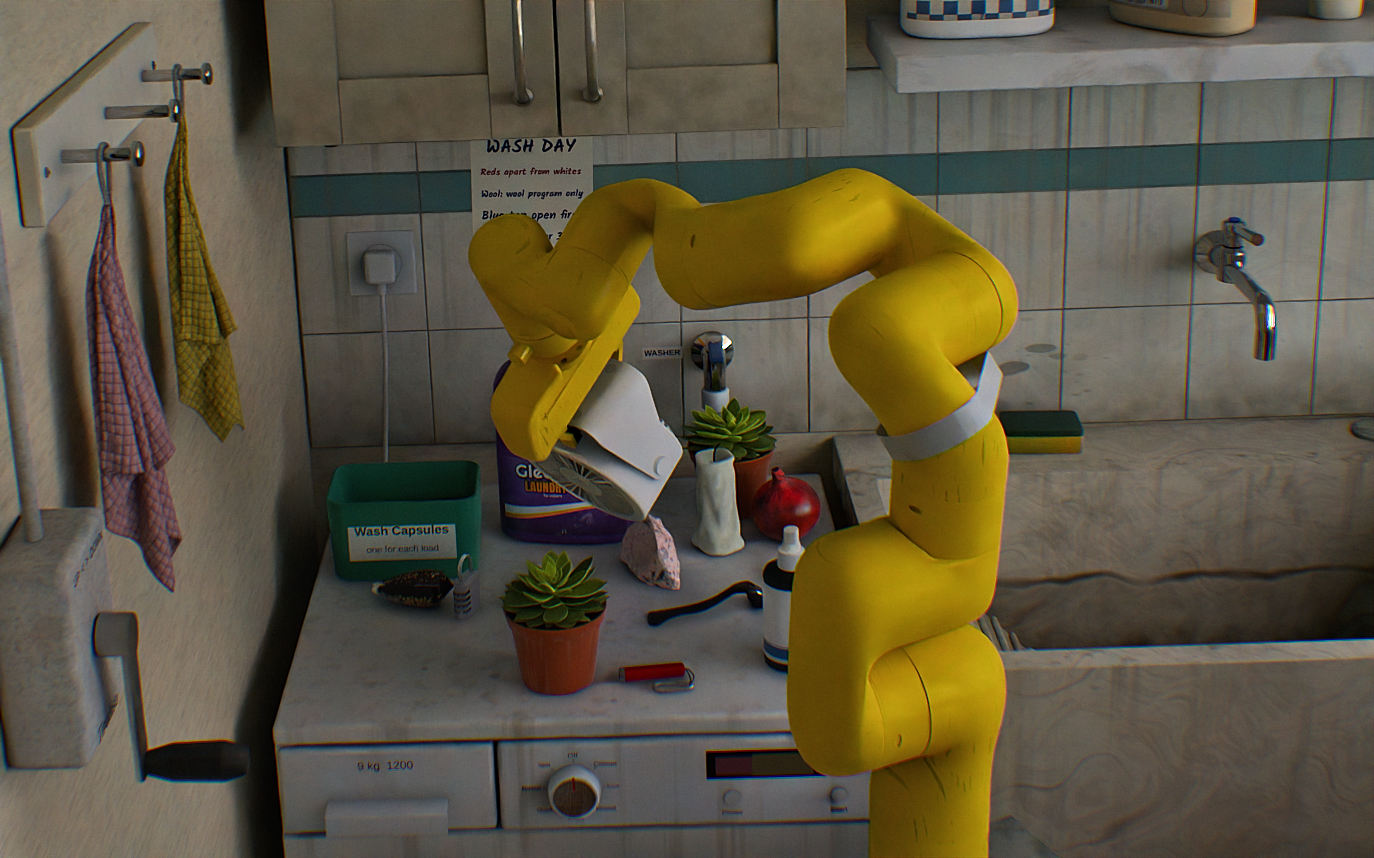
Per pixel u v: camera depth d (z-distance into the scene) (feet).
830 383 7.905
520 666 6.344
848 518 7.534
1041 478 7.547
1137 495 7.559
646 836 6.269
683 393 7.930
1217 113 7.569
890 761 4.799
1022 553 7.630
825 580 4.637
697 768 6.181
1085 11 7.358
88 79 4.636
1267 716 6.188
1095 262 7.745
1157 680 6.153
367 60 6.574
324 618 6.851
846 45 7.539
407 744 6.195
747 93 6.561
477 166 7.669
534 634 6.188
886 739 4.742
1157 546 7.614
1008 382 7.893
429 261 7.784
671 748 6.162
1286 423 7.892
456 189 7.699
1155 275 7.757
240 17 6.867
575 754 6.173
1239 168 7.630
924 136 7.611
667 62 6.562
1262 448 7.669
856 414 7.942
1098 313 7.806
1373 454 7.570
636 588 6.973
